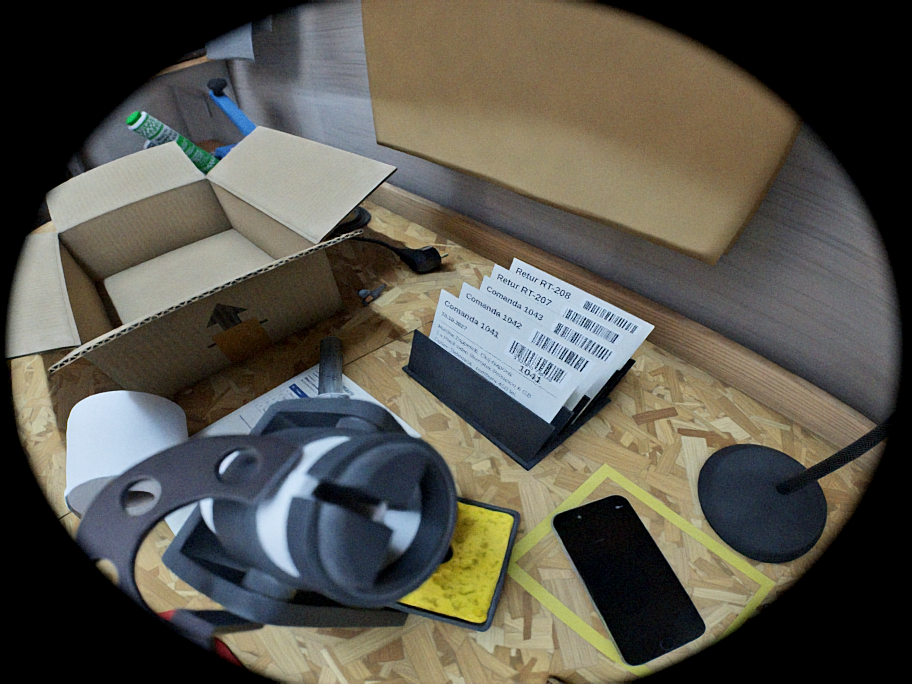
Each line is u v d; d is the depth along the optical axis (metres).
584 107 0.249
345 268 0.527
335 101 0.605
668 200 0.255
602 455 0.324
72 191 0.450
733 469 0.298
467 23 0.263
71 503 0.216
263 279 0.355
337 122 0.643
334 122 0.649
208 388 0.375
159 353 0.327
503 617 0.235
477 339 0.324
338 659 0.212
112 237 0.487
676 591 0.236
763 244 0.297
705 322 0.386
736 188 0.218
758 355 0.346
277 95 0.733
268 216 0.434
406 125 0.399
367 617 0.186
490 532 0.239
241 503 0.131
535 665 0.211
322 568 0.110
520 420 0.297
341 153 0.416
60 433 0.328
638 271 0.409
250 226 0.521
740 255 0.318
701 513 0.284
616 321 0.319
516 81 0.272
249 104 0.862
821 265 0.270
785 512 0.263
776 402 0.345
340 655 0.214
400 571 0.139
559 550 0.268
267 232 0.478
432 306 0.468
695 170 0.229
